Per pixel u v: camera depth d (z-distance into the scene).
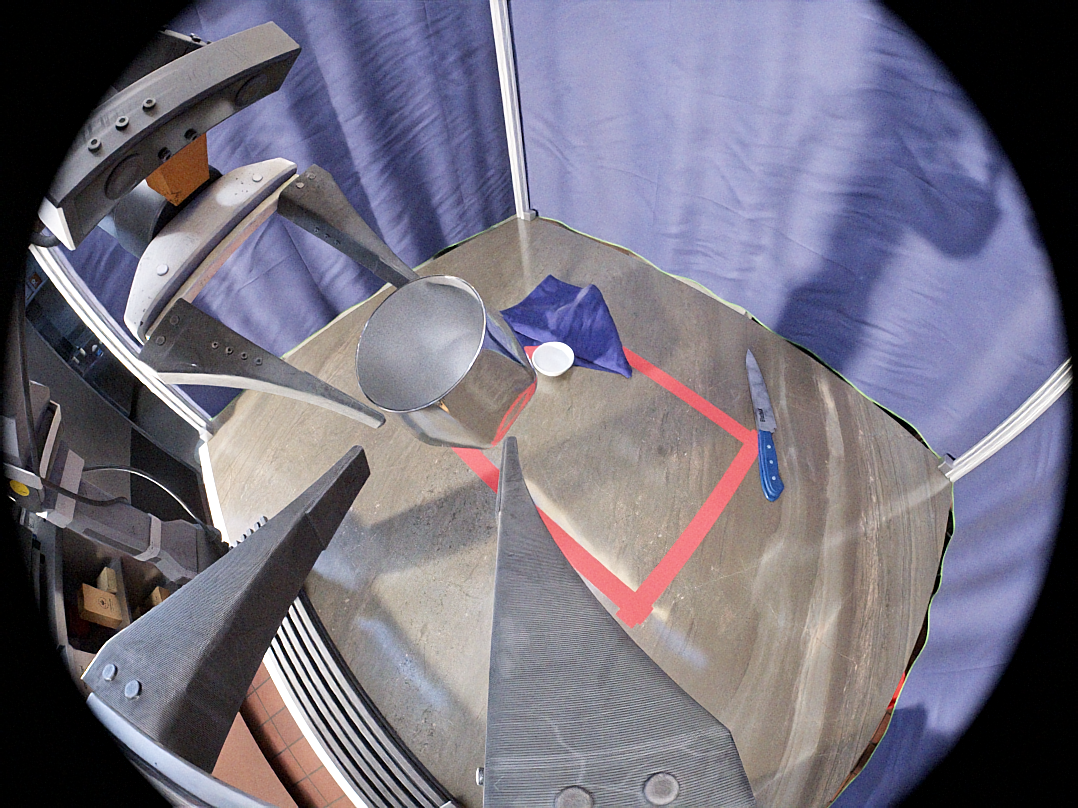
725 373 0.637
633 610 0.426
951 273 0.307
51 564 0.415
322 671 0.364
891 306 0.439
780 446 0.539
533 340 0.713
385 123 0.609
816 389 0.598
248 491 0.566
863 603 0.366
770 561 0.436
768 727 0.301
